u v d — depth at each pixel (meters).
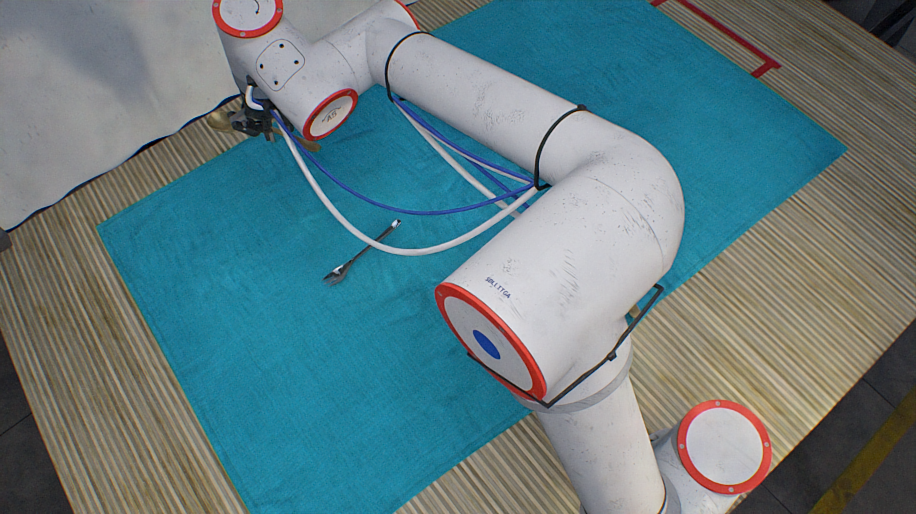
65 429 0.985
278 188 1.205
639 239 0.461
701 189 1.170
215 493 0.932
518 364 0.448
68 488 0.938
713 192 1.166
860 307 1.043
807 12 1.412
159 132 1.271
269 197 1.195
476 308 0.436
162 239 1.158
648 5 1.429
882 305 1.043
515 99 0.580
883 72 1.313
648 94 1.291
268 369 1.026
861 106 1.265
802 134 1.229
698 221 1.136
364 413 0.986
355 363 1.026
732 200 1.156
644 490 0.609
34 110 1.052
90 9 0.994
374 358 1.030
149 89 1.177
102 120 1.163
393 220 1.159
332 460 0.951
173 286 1.108
